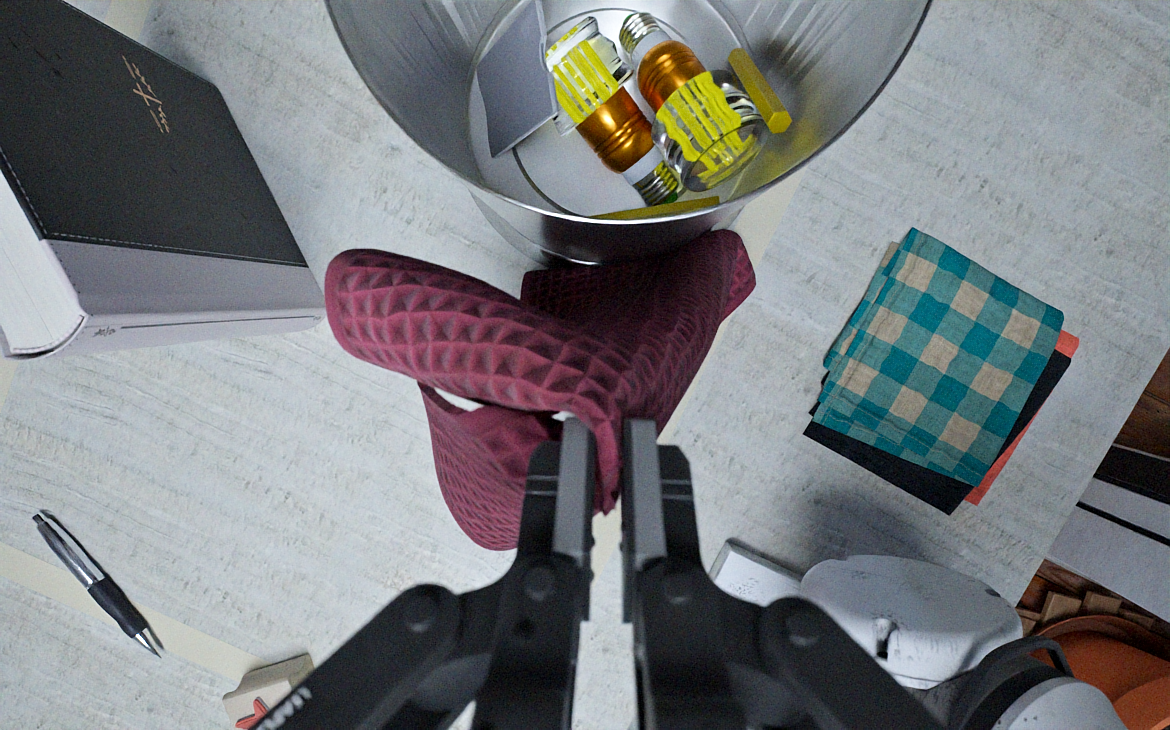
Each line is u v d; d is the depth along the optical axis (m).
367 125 0.435
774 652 0.094
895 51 0.201
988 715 0.227
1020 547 0.455
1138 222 0.427
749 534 0.460
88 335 0.243
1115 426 0.443
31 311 0.240
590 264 0.422
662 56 0.376
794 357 0.444
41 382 0.464
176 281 0.296
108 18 0.432
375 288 0.179
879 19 0.234
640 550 0.110
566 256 0.412
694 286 0.273
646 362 0.164
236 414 0.462
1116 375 0.439
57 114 0.269
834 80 0.273
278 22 0.429
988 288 0.425
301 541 0.471
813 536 0.459
